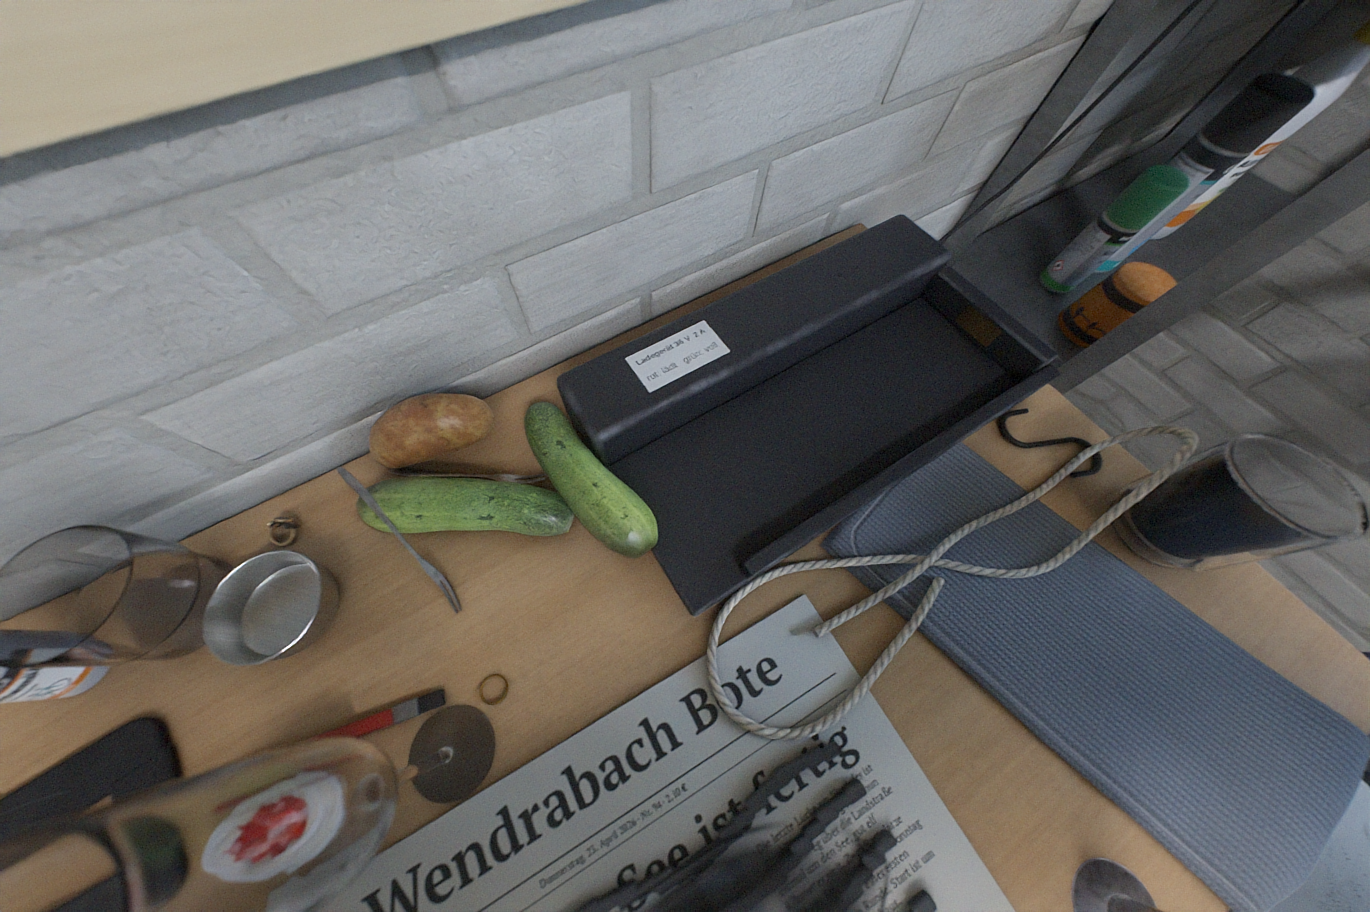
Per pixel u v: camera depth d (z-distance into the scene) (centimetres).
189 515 33.3
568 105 25.0
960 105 43.5
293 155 20.3
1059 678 30.6
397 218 24.7
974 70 41.1
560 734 29.1
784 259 47.3
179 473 30.2
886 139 41.6
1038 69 45.8
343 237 24.0
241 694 29.8
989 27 37.3
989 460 37.8
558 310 36.6
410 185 23.8
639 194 32.3
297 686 30.0
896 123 40.6
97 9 13.8
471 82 21.5
